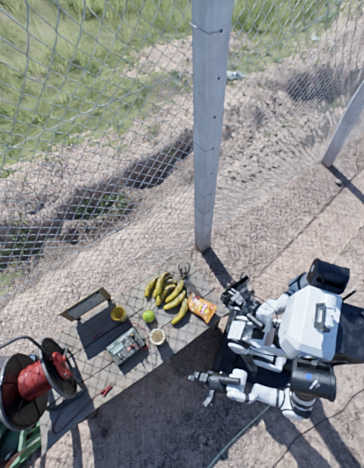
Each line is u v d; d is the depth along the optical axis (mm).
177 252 2472
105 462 1677
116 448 1703
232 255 2447
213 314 1567
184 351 2033
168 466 1654
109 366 1426
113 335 1513
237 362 1832
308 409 940
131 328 1482
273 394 1050
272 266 2385
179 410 1818
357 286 2264
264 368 1805
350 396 1834
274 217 2657
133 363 1435
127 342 1441
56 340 1495
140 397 1866
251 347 1610
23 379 1137
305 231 2567
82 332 1522
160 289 1576
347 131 2538
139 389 1895
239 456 1671
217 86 1097
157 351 1467
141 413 1808
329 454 1695
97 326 1540
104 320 1558
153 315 1523
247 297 1232
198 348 2043
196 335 1508
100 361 1439
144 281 1678
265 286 2290
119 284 2180
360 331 887
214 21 857
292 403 986
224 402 1841
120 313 1568
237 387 1067
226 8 854
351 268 2357
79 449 1713
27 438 1747
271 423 1757
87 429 1757
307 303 953
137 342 1419
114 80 3848
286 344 954
